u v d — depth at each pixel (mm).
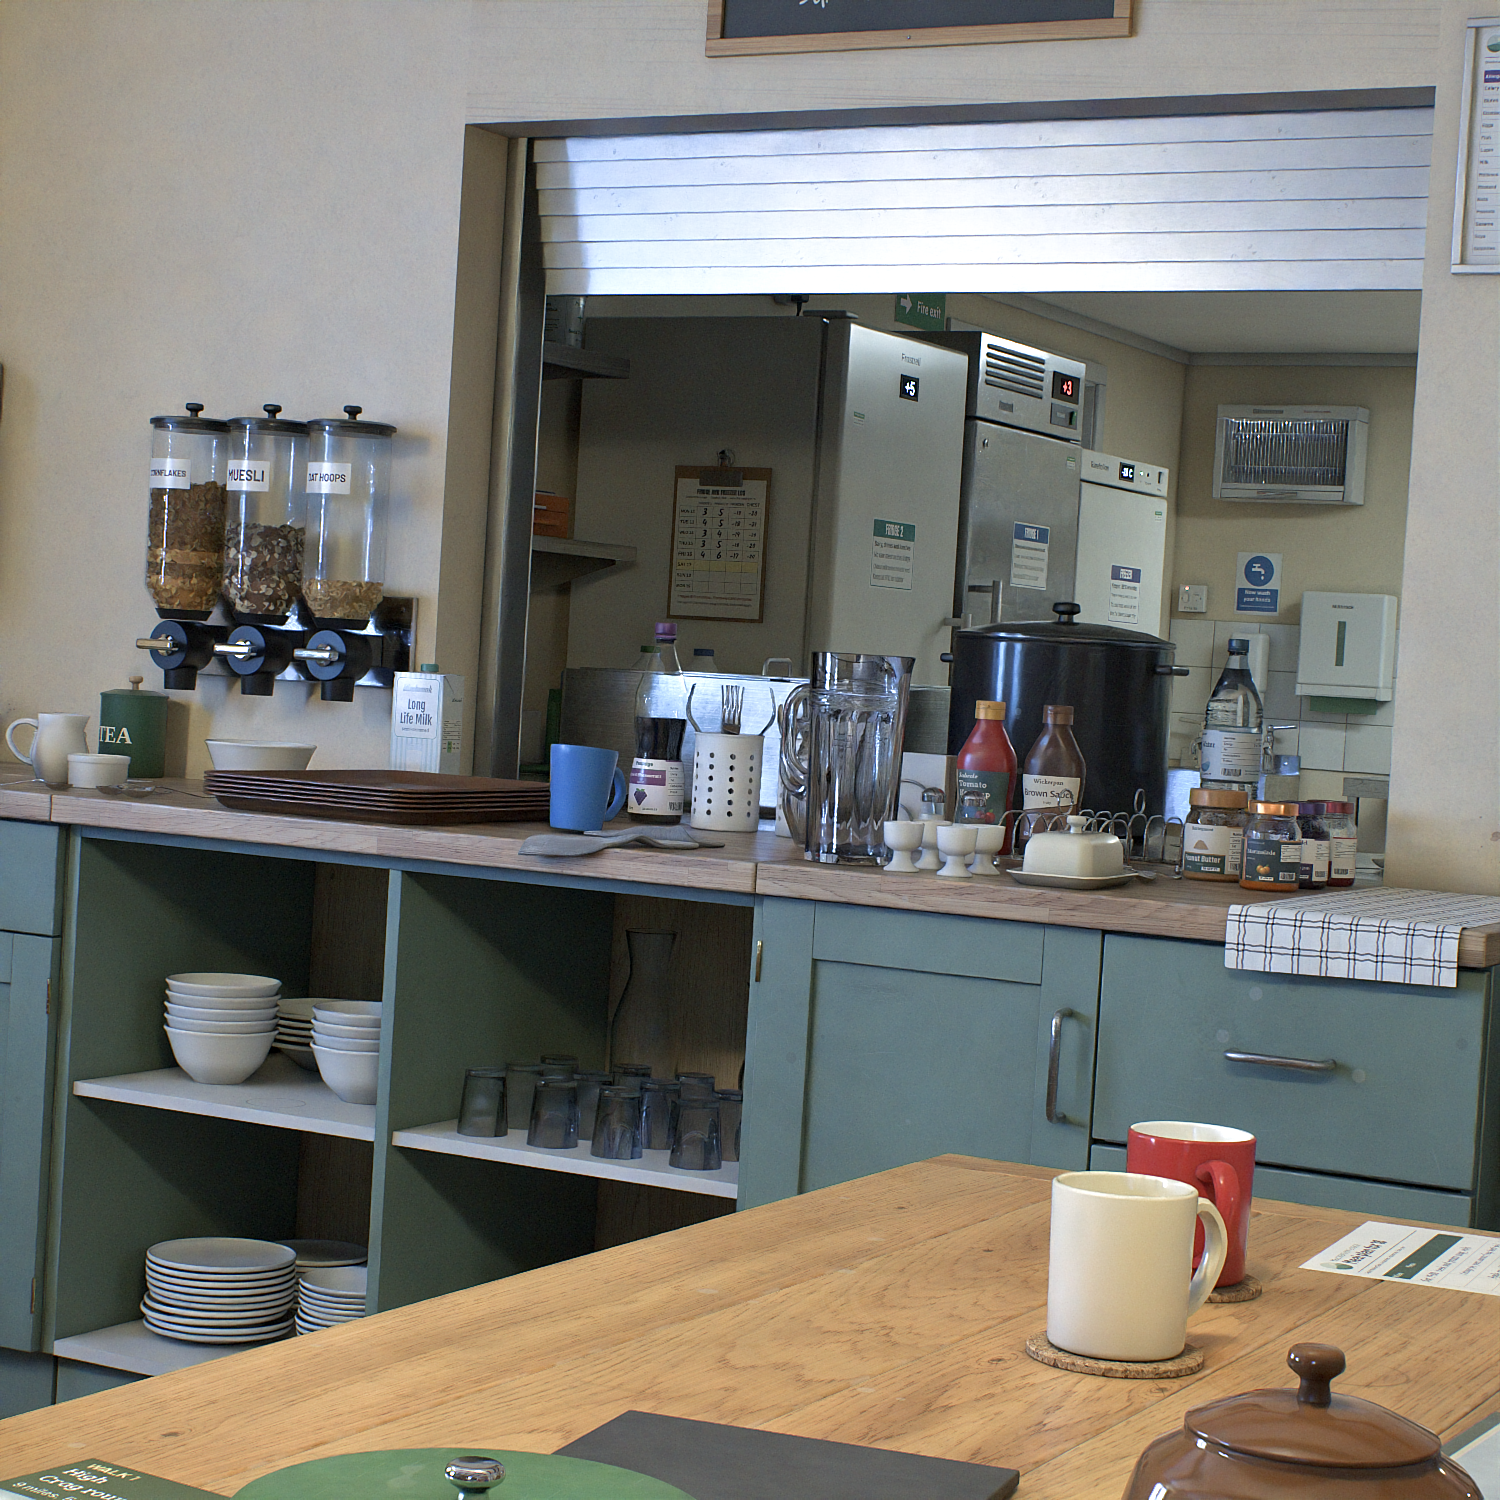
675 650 6245
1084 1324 1653
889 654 6323
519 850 3690
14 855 4144
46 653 4872
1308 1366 1064
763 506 6128
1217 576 9598
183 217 4738
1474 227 3753
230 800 3987
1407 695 3800
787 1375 1597
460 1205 4036
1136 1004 3358
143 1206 4288
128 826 4022
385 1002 3873
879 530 6239
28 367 4890
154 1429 1415
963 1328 1737
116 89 4803
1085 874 3433
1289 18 3874
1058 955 3403
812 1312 1756
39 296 4879
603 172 4545
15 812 4117
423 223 4519
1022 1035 3432
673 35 4312
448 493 4511
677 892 3666
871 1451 1419
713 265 4485
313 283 4617
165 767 4754
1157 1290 1649
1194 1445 1060
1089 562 7274
